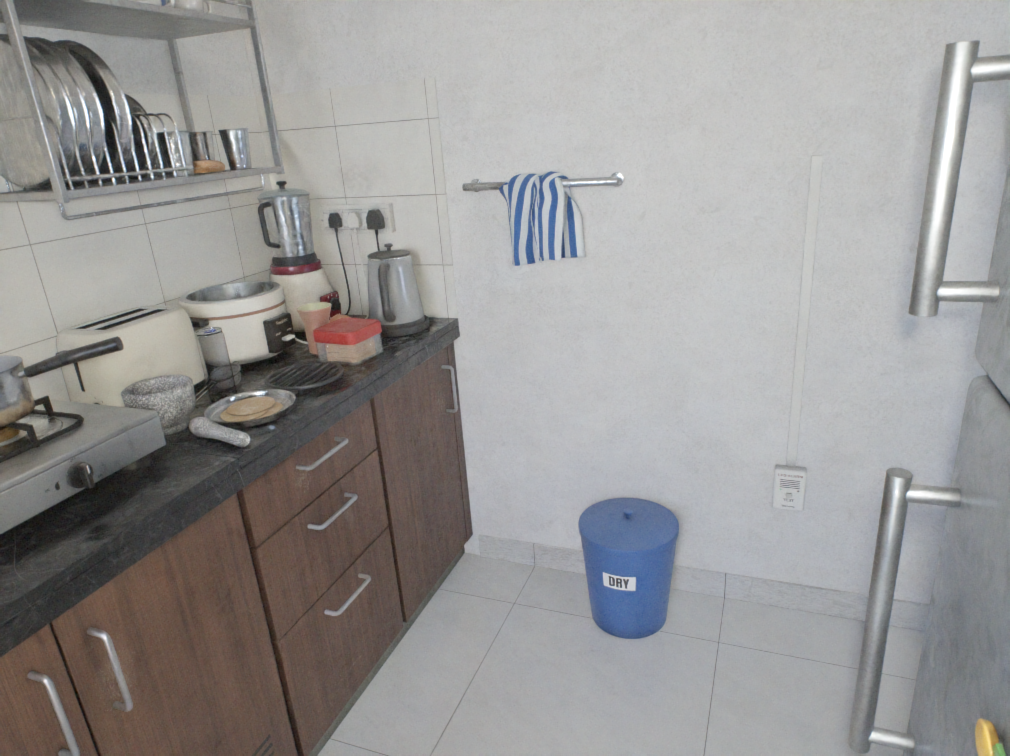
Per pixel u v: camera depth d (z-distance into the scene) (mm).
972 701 552
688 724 1642
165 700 1145
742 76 1574
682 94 1632
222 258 1956
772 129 1590
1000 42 1391
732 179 1658
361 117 1937
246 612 1314
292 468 1414
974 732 542
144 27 1531
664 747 1587
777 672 1774
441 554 2108
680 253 1762
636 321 1867
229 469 1217
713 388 1856
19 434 1150
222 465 1211
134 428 1175
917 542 1806
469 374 2115
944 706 629
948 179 540
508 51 1739
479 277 1988
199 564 1195
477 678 1826
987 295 560
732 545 2000
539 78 1735
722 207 1688
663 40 1606
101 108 1335
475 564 2305
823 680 1739
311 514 1484
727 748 1573
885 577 672
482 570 2271
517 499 2216
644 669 1815
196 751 1217
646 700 1718
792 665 1793
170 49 1739
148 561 1094
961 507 619
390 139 1929
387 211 1977
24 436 1133
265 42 1969
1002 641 495
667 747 1586
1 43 1207
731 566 2026
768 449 1861
